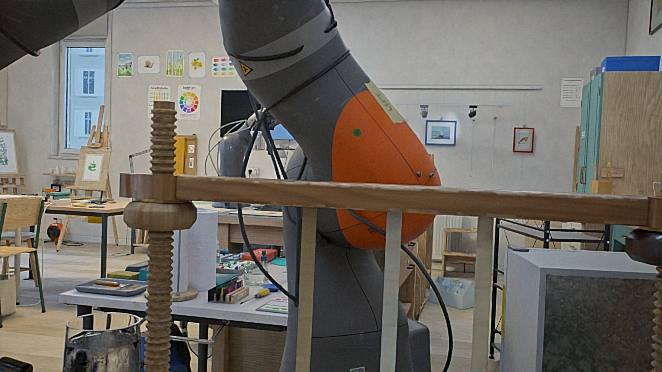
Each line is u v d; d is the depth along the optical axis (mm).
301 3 694
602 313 1844
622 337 1843
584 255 2145
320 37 718
